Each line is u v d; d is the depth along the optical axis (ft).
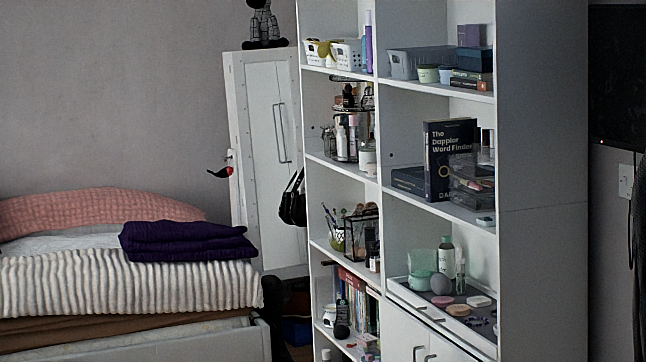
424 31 10.852
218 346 14.636
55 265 14.391
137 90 17.086
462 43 10.160
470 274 11.014
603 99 8.054
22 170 16.686
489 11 10.018
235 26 17.453
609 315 8.788
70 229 15.840
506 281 8.666
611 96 7.949
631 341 8.522
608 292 8.766
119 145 17.133
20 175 16.688
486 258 10.621
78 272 14.080
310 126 13.390
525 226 8.642
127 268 14.272
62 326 13.997
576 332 8.979
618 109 7.881
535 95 8.475
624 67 7.754
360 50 11.634
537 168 8.591
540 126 8.536
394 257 11.157
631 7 7.600
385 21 10.691
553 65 8.485
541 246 8.724
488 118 10.265
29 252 15.277
